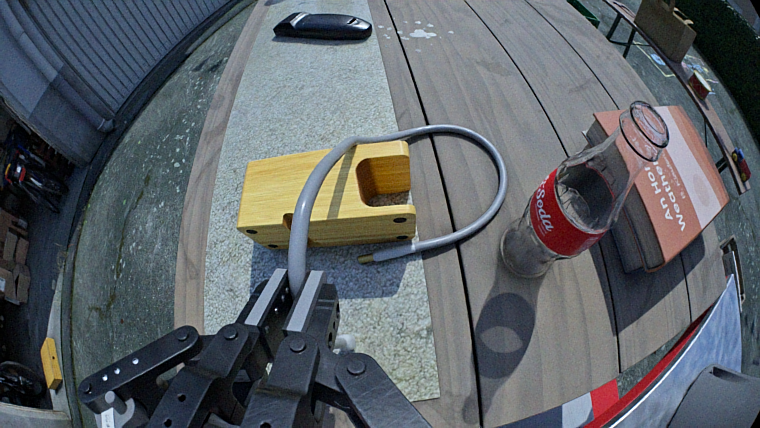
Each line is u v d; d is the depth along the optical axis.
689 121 0.169
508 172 0.251
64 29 0.812
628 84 0.282
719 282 0.140
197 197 0.292
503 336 0.196
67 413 0.722
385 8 0.403
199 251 0.264
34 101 0.810
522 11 0.373
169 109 1.623
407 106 0.298
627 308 0.179
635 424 0.134
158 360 0.061
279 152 0.295
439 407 0.182
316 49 0.368
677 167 0.153
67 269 1.249
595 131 0.197
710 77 1.181
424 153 0.271
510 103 0.284
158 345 0.067
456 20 0.365
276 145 0.300
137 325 1.000
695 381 0.114
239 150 0.307
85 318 1.051
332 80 0.331
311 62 0.355
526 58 0.315
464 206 0.244
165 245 1.152
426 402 0.185
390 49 0.346
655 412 0.128
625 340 0.167
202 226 0.275
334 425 0.185
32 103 0.795
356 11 0.407
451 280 0.222
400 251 0.223
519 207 0.236
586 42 0.328
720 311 0.135
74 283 1.177
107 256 1.201
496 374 0.185
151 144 1.500
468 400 0.180
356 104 0.307
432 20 0.370
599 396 0.496
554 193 0.126
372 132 0.287
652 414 0.129
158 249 1.150
